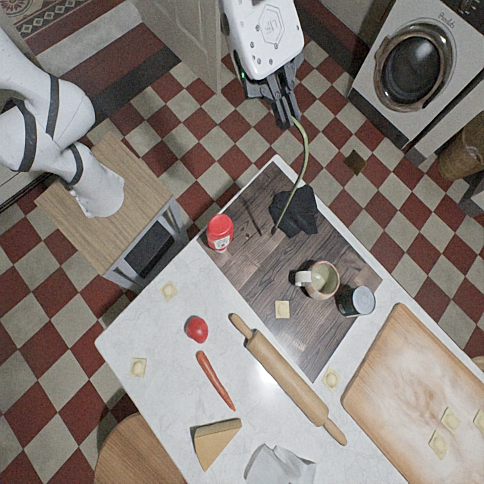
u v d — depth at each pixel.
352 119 1.978
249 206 0.810
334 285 0.711
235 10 0.304
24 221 1.565
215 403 0.660
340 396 0.689
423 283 1.675
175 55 1.998
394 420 0.666
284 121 0.380
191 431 0.639
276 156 0.868
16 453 1.268
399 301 0.771
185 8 1.589
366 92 1.853
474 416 0.685
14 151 0.570
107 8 2.061
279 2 0.321
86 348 1.412
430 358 0.715
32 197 1.608
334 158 1.871
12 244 1.524
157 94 1.896
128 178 0.969
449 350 0.725
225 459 0.630
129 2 2.098
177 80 1.939
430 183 1.883
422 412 0.677
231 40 0.328
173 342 0.690
